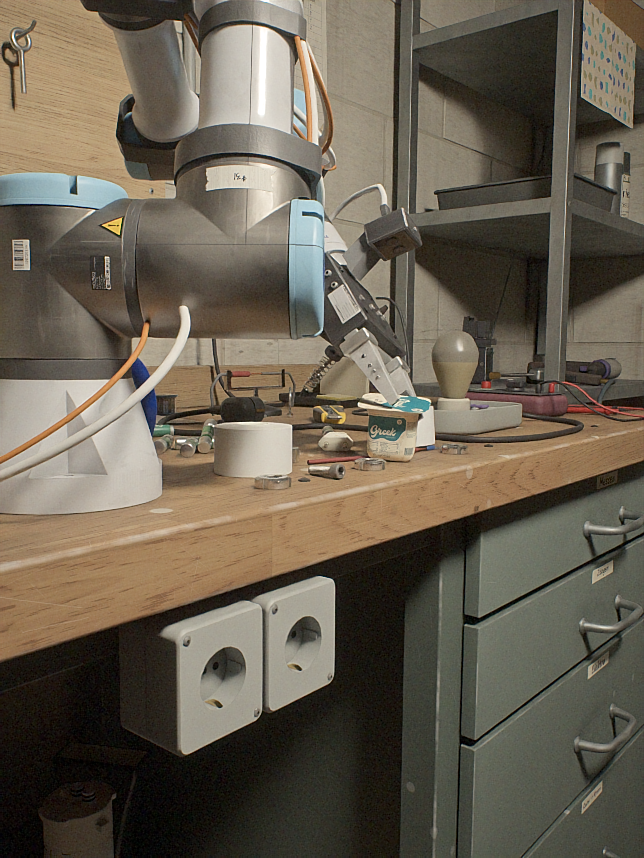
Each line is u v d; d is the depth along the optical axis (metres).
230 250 0.477
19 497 0.476
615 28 1.650
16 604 0.375
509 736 0.878
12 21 1.078
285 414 1.210
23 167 1.106
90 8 0.569
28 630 0.381
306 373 1.552
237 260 0.477
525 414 1.132
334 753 0.940
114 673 1.182
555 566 0.942
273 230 0.479
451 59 1.783
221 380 1.336
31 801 1.220
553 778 0.986
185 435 0.905
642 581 1.201
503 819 0.882
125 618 0.425
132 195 1.248
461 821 0.834
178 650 0.456
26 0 1.091
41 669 0.450
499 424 0.988
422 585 0.788
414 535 0.743
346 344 0.700
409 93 1.737
